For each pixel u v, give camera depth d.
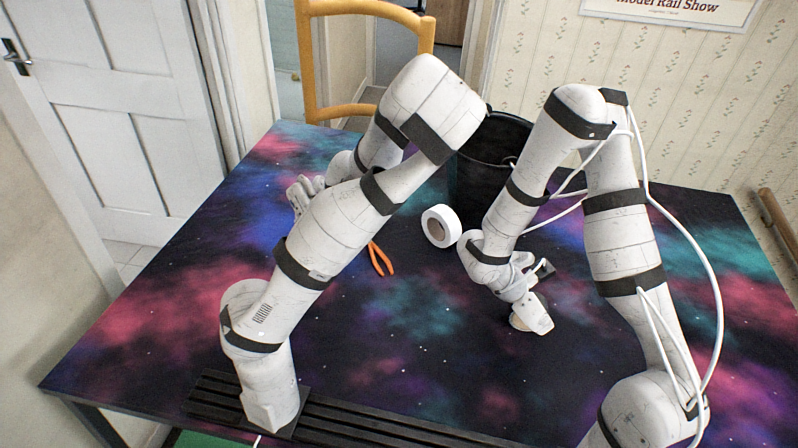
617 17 1.483
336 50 3.027
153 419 0.906
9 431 1.040
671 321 0.606
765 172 1.752
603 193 0.646
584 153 0.692
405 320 1.102
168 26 1.600
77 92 1.835
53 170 1.024
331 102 3.054
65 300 1.134
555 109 0.630
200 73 1.723
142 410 0.898
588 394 0.986
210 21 1.606
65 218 1.078
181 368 0.970
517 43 1.603
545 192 0.742
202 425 0.884
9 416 1.033
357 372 0.990
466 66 3.797
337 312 1.107
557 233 1.383
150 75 1.740
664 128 1.711
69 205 1.081
